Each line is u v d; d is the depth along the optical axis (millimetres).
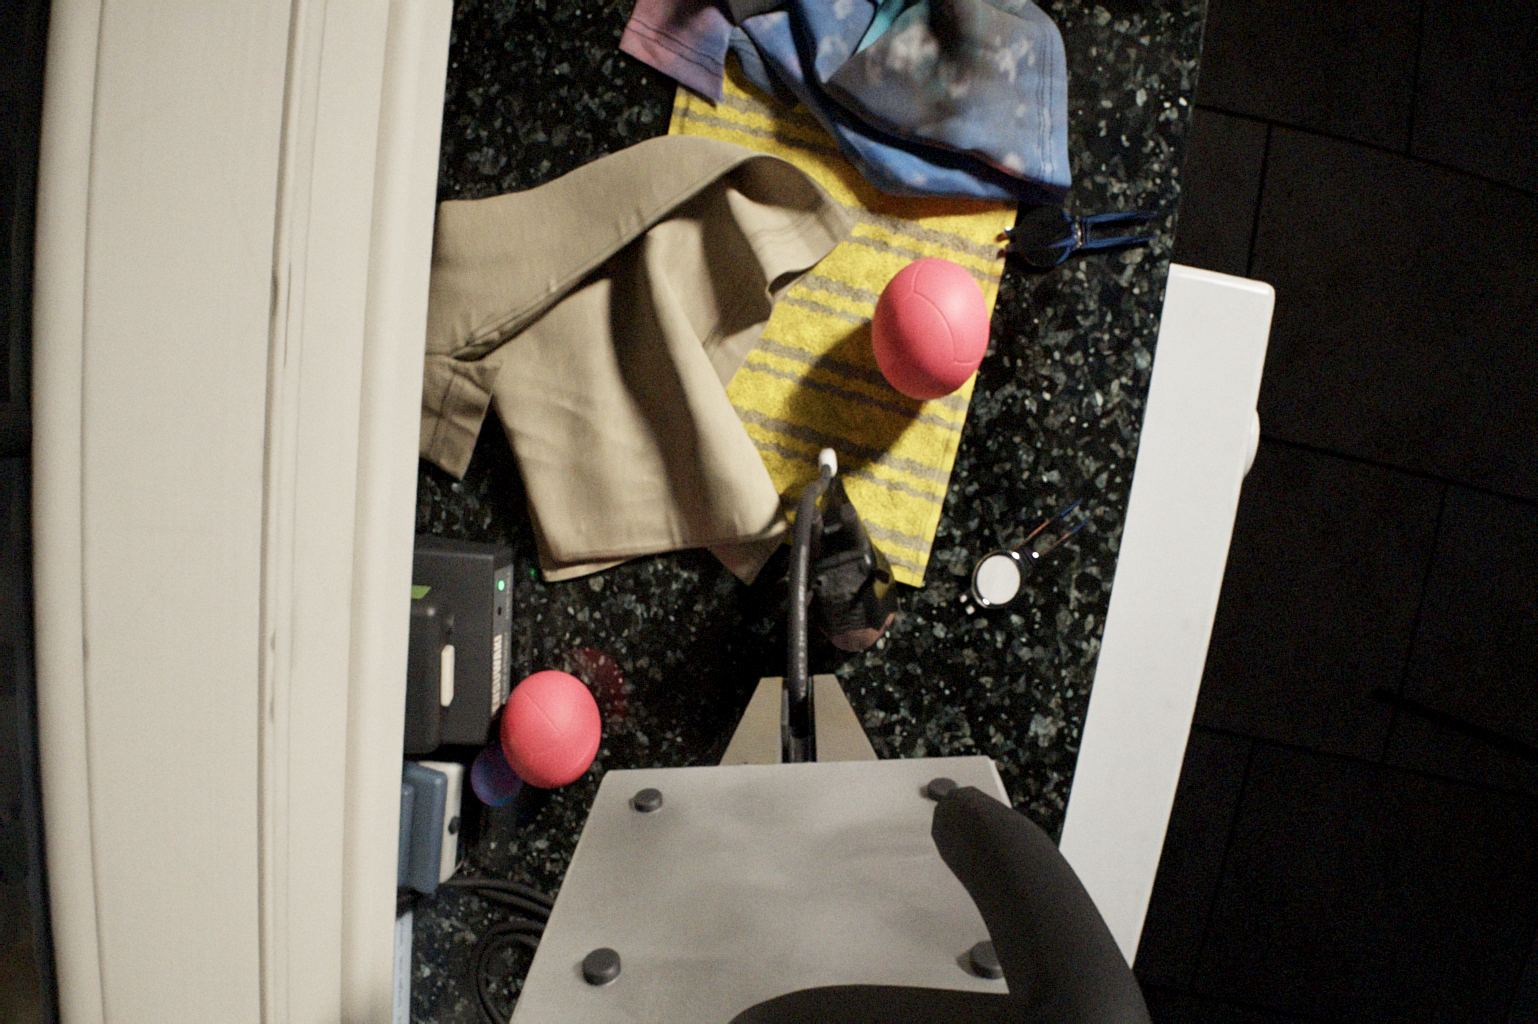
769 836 164
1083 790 596
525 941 629
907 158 484
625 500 551
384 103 210
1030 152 470
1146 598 568
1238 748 1375
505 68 536
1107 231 487
